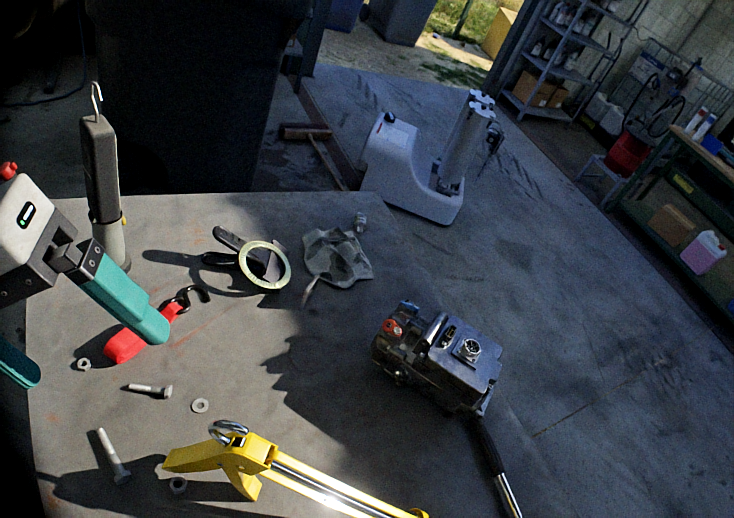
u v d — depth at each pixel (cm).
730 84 534.1
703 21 548.6
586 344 238.2
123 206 74.0
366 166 258.1
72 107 196.0
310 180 236.8
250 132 176.1
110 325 58.7
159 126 155.3
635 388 229.2
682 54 577.7
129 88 141.7
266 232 85.1
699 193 510.9
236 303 71.1
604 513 166.0
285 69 308.5
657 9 495.0
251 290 74.2
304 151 254.1
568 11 404.4
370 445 64.0
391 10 439.8
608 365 233.3
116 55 132.6
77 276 20.9
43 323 53.8
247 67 149.4
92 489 43.9
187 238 75.7
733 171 311.7
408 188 241.3
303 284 80.0
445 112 387.9
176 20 129.4
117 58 133.4
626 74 523.5
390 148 229.2
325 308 78.3
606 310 270.8
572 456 180.2
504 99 483.8
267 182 220.6
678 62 470.4
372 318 81.3
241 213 85.7
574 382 212.9
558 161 421.5
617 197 372.1
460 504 63.1
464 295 224.0
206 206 82.9
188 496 48.7
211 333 65.4
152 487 47.5
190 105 152.3
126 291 24.1
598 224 357.2
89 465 45.5
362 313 81.1
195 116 156.0
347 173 256.7
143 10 124.1
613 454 190.1
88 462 45.7
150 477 48.2
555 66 450.8
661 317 294.2
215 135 163.9
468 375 64.4
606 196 380.8
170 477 49.3
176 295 67.1
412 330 69.0
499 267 254.7
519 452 74.0
